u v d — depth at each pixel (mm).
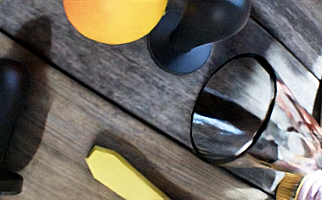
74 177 168
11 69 130
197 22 124
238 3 112
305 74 241
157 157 187
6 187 114
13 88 130
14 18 162
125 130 182
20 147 158
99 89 179
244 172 209
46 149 164
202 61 193
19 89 135
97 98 178
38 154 162
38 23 168
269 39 229
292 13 243
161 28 185
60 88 170
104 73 181
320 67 250
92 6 119
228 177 204
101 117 177
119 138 180
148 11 131
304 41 244
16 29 163
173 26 188
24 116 161
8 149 155
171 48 186
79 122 173
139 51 190
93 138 175
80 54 176
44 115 165
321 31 256
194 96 200
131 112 187
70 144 169
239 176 210
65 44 173
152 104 189
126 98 184
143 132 186
